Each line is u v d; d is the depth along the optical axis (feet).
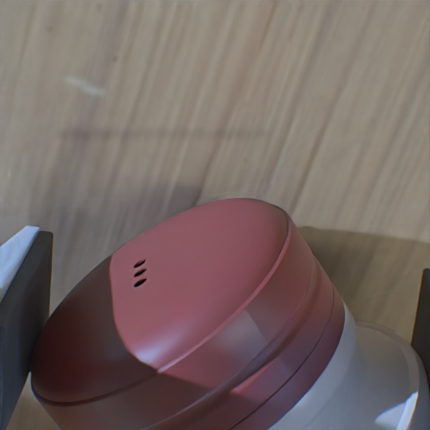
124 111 0.466
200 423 0.388
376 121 0.486
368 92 0.479
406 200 0.508
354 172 0.497
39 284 0.444
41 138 0.467
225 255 0.404
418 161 0.499
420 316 0.469
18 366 0.410
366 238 0.515
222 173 0.487
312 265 0.423
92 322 0.418
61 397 0.403
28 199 0.480
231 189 0.492
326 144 0.488
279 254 0.405
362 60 0.471
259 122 0.478
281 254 0.405
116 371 0.386
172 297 0.397
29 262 0.434
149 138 0.474
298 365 0.399
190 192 0.490
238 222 0.425
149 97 0.465
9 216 0.482
